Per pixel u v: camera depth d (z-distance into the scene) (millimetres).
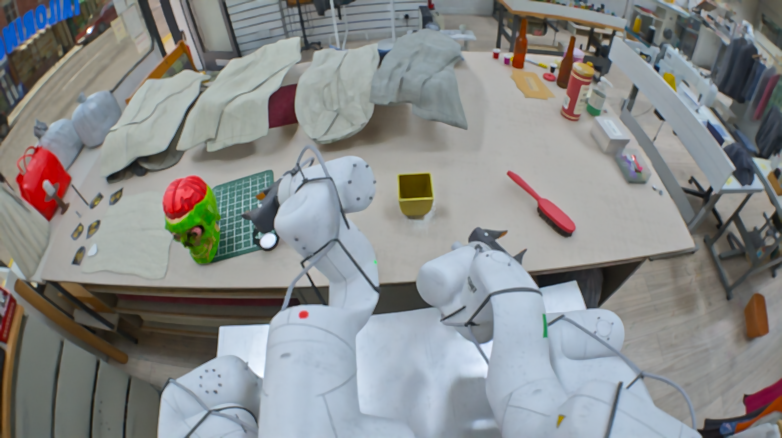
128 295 1254
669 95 1247
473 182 952
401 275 792
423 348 749
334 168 423
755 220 1703
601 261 770
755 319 1121
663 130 2390
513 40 2520
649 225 822
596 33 3651
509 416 300
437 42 1084
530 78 1300
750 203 1818
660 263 1619
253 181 1007
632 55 1477
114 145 1025
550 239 822
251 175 1025
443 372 712
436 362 727
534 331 355
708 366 1175
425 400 676
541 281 1423
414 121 1135
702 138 1062
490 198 914
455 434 623
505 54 1357
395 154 1038
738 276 1453
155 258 854
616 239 805
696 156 1128
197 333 1445
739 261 1519
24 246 812
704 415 1010
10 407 366
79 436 658
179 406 393
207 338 1542
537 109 1163
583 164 980
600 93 1088
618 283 1175
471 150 1033
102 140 1347
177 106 1149
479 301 442
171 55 1903
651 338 1364
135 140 1017
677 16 3151
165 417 359
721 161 953
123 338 1519
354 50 1085
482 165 991
